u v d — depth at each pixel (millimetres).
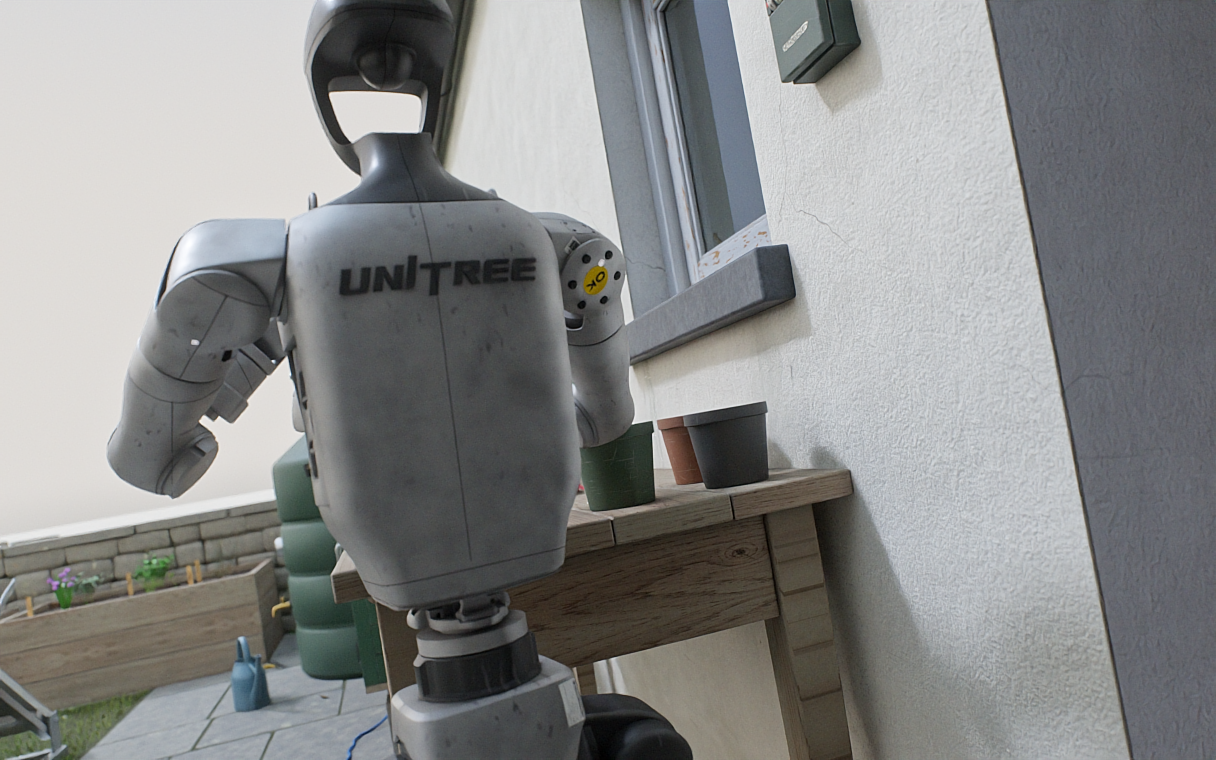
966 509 748
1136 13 683
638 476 923
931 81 707
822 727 930
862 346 867
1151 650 633
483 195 631
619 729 672
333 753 2870
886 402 840
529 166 2270
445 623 618
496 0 2364
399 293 576
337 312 560
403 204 595
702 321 1157
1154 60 684
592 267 694
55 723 3385
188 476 676
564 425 633
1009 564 702
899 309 801
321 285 559
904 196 763
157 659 4394
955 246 708
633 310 1613
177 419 627
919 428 794
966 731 793
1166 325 663
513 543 605
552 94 1924
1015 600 701
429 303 585
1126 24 679
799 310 980
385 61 639
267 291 577
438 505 580
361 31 616
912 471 815
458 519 586
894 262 792
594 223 1747
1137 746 622
